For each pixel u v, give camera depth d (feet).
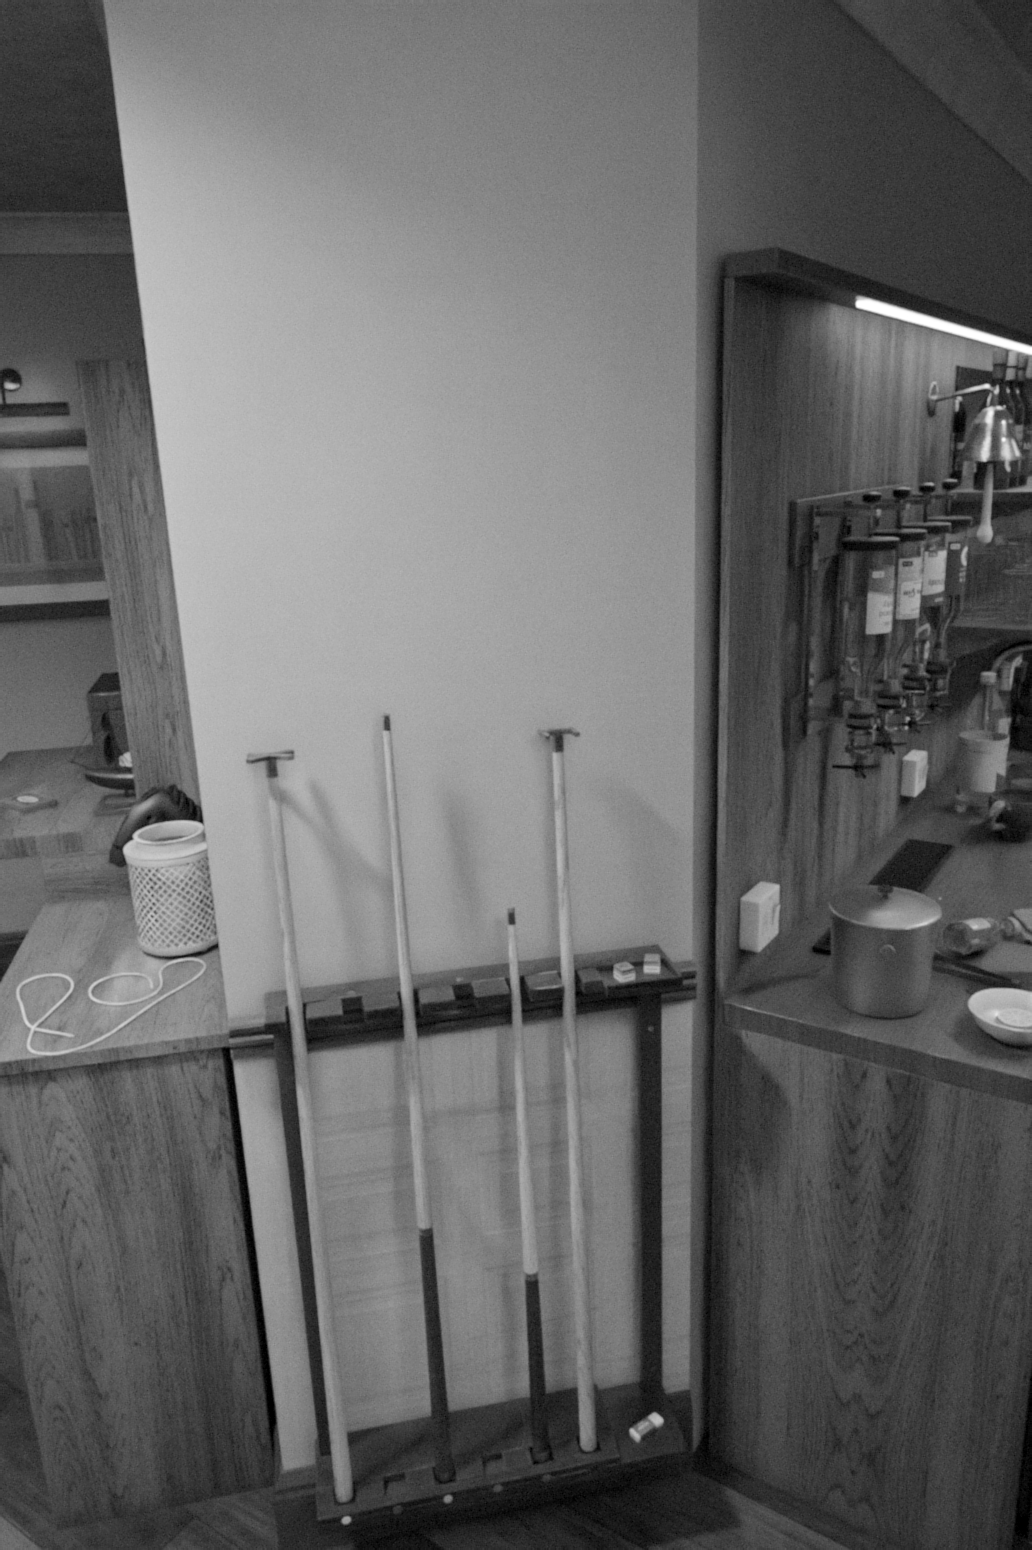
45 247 11.322
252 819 4.998
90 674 12.544
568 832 5.324
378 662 4.924
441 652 4.969
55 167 9.376
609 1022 5.646
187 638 4.734
